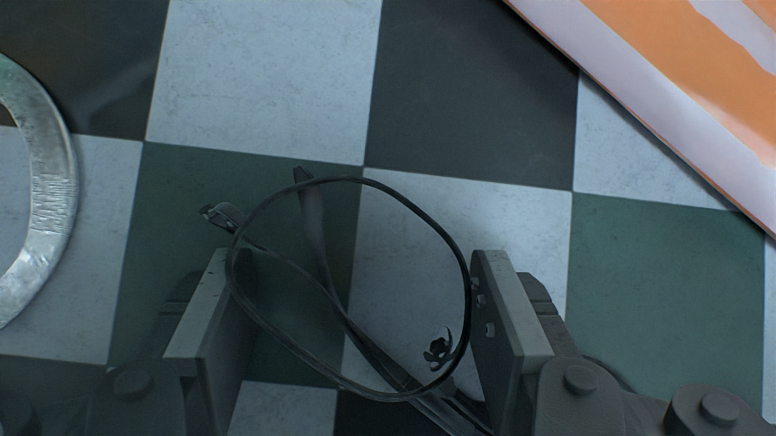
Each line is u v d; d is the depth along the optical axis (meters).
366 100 0.136
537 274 0.134
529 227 0.135
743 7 0.127
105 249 0.126
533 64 0.141
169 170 0.130
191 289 0.103
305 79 0.135
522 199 0.136
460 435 0.124
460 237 0.133
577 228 0.136
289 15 0.137
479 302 0.104
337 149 0.134
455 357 0.106
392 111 0.136
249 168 0.131
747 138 0.118
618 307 0.134
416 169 0.135
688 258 0.137
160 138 0.131
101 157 0.129
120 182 0.128
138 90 0.132
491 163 0.136
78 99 0.130
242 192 0.131
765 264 0.139
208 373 0.082
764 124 0.117
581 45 0.123
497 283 0.102
